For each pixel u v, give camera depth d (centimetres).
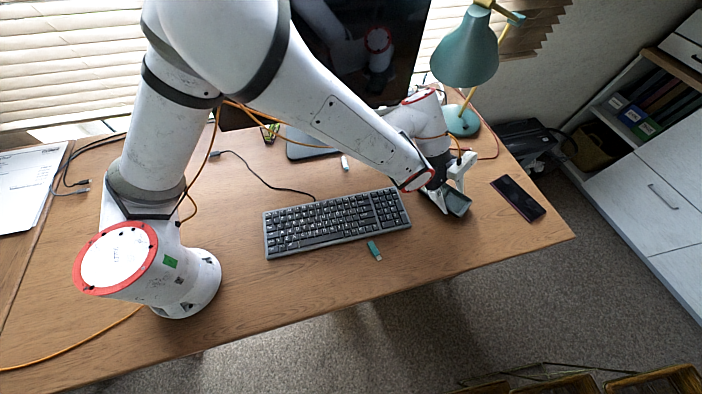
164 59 29.0
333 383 106.1
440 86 96.1
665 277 127.7
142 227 40.5
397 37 57.8
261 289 56.2
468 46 44.0
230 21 19.0
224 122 63.6
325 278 57.9
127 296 38.0
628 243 143.7
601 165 152.6
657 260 129.3
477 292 127.5
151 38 27.2
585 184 154.8
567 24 98.3
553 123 161.8
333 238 61.2
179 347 50.0
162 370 106.7
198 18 18.9
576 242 143.7
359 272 58.9
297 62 22.2
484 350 114.3
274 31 20.4
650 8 102.8
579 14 95.9
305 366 108.9
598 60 121.4
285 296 55.6
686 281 120.6
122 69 67.3
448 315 121.5
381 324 118.5
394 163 42.1
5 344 49.4
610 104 141.4
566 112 154.5
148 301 42.5
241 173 72.7
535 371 110.7
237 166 74.0
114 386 103.4
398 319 119.8
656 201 125.0
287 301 55.1
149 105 32.8
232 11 18.9
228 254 60.2
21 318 51.8
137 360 48.7
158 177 41.0
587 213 154.2
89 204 66.0
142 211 43.1
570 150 149.8
